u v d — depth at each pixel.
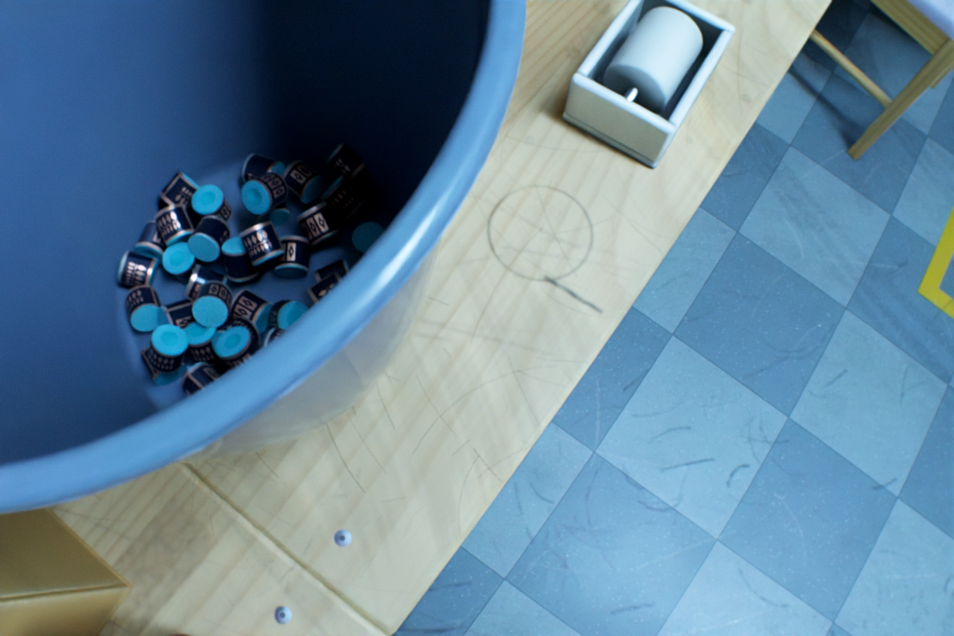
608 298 0.442
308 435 0.414
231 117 0.426
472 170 0.162
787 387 1.343
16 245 0.341
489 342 0.433
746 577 1.227
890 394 1.338
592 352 0.431
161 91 0.388
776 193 1.481
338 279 0.397
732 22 0.518
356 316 0.150
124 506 0.399
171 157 0.430
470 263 0.449
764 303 1.399
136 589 0.383
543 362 0.429
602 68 0.476
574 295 0.442
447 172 0.159
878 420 1.321
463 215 0.460
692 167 0.474
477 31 0.196
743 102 0.492
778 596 1.215
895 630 1.189
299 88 0.403
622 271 0.448
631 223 0.459
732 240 1.443
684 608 1.211
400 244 0.154
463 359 0.429
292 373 0.146
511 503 1.273
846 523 1.256
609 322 0.437
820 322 1.387
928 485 1.277
